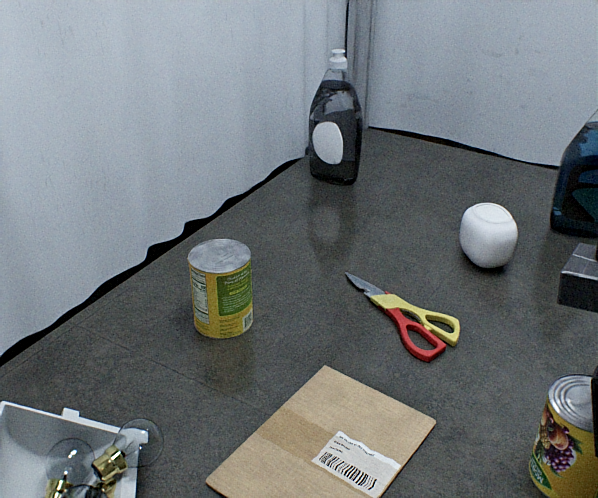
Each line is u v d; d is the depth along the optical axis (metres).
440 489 0.669
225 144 1.124
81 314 0.901
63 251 0.871
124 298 0.931
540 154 1.294
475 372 0.810
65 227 0.862
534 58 1.217
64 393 0.777
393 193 1.196
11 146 0.754
